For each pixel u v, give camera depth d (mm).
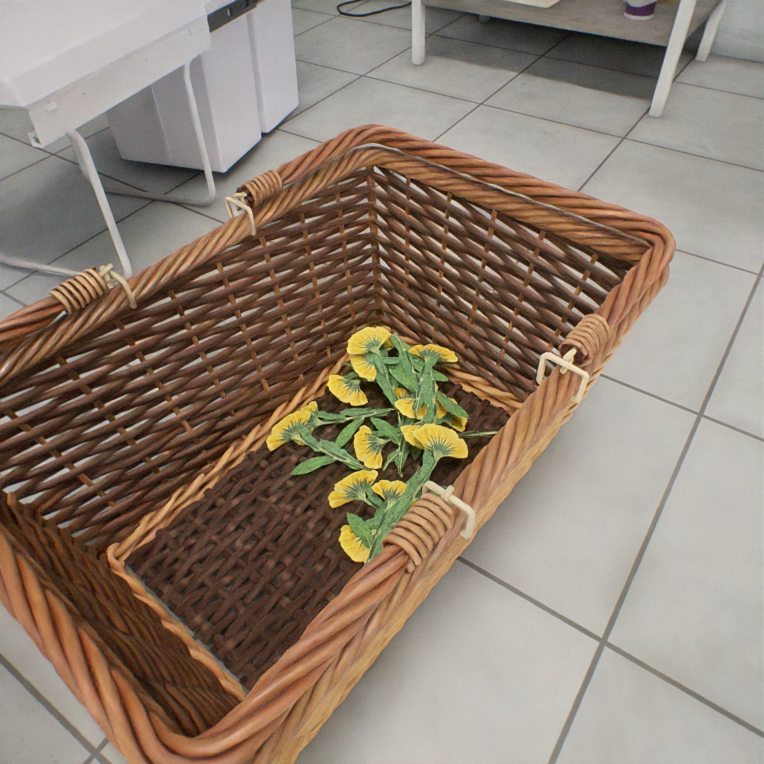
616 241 525
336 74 1383
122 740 256
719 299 820
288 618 535
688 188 1010
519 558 578
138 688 298
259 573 564
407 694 501
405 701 498
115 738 261
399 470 616
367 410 670
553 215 555
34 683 516
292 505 611
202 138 931
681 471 638
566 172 1057
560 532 595
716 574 561
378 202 1012
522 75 1345
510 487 608
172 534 593
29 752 482
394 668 515
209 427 614
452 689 503
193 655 505
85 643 288
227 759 252
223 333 594
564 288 581
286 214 602
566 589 557
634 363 745
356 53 1466
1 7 791
